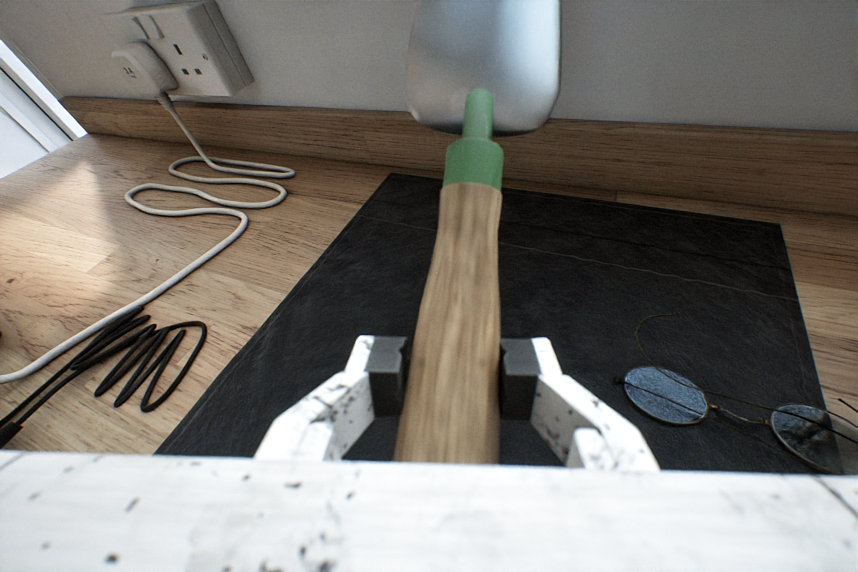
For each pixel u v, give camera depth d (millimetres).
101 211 439
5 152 1193
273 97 430
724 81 253
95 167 532
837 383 194
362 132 392
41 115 1252
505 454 192
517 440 196
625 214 302
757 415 187
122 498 55
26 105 1215
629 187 320
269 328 274
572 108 307
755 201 287
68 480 58
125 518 52
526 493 55
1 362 293
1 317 331
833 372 198
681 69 258
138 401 249
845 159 244
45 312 327
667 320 231
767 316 223
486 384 92
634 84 276
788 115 254
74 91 589
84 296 334
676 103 275
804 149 249
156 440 228
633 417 195
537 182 353
